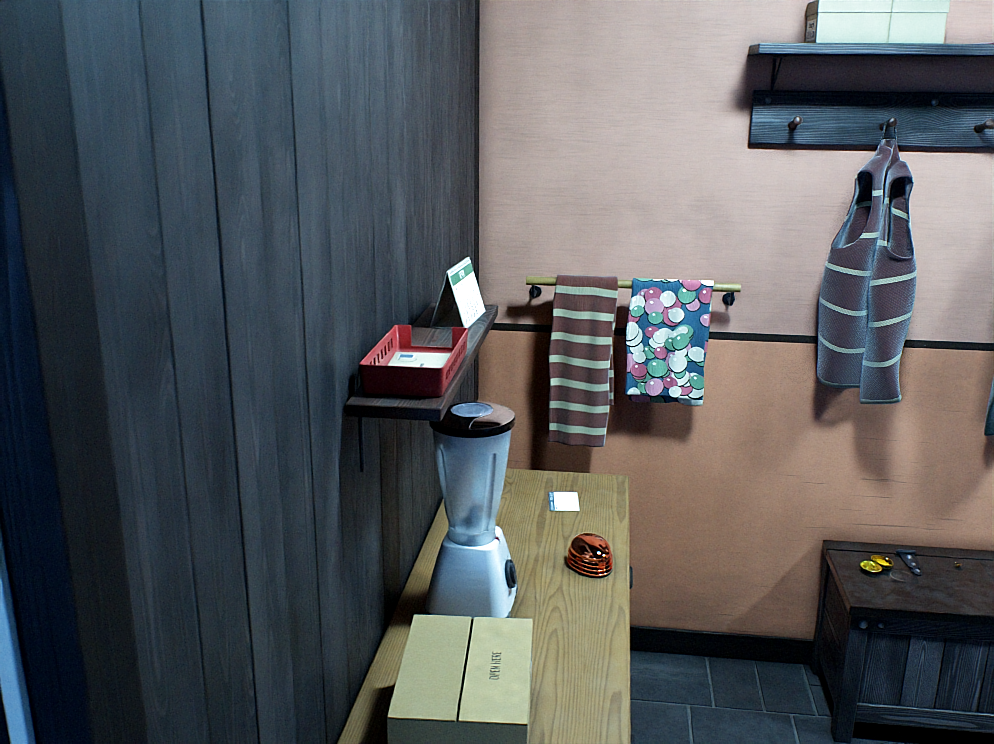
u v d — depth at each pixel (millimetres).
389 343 1666
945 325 2689
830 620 2834
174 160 876
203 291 951
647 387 2746
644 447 2917
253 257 1074
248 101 1039
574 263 2780
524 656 1490
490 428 1675
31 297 669
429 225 2066
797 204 2647
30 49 653
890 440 2807
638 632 3092
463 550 1767
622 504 2328
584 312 2708
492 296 2842
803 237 2671
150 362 847
